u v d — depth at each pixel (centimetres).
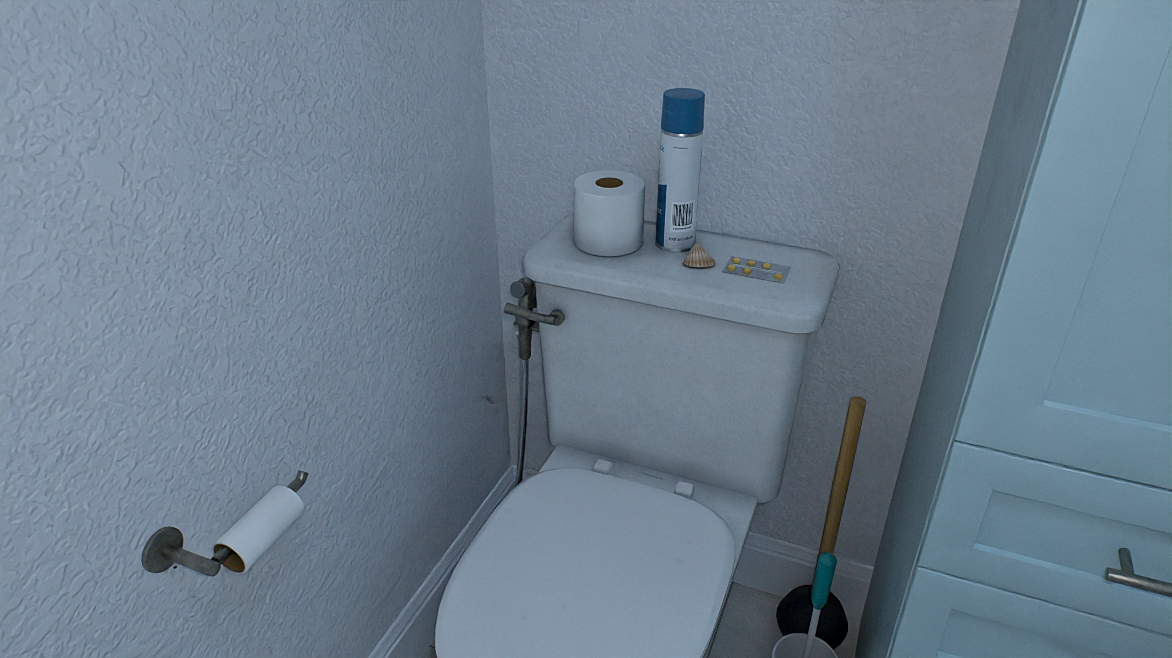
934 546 82.2
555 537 119.0
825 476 151.3
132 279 81.3
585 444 142.2
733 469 132.2
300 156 100.0
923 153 117.1
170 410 89.1
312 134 101.2
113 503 84.5
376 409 127.0
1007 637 85.1
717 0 117.6
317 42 98.8
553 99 135.0
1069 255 63.9
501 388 169.1
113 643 88.2
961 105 112.2
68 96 71.5
